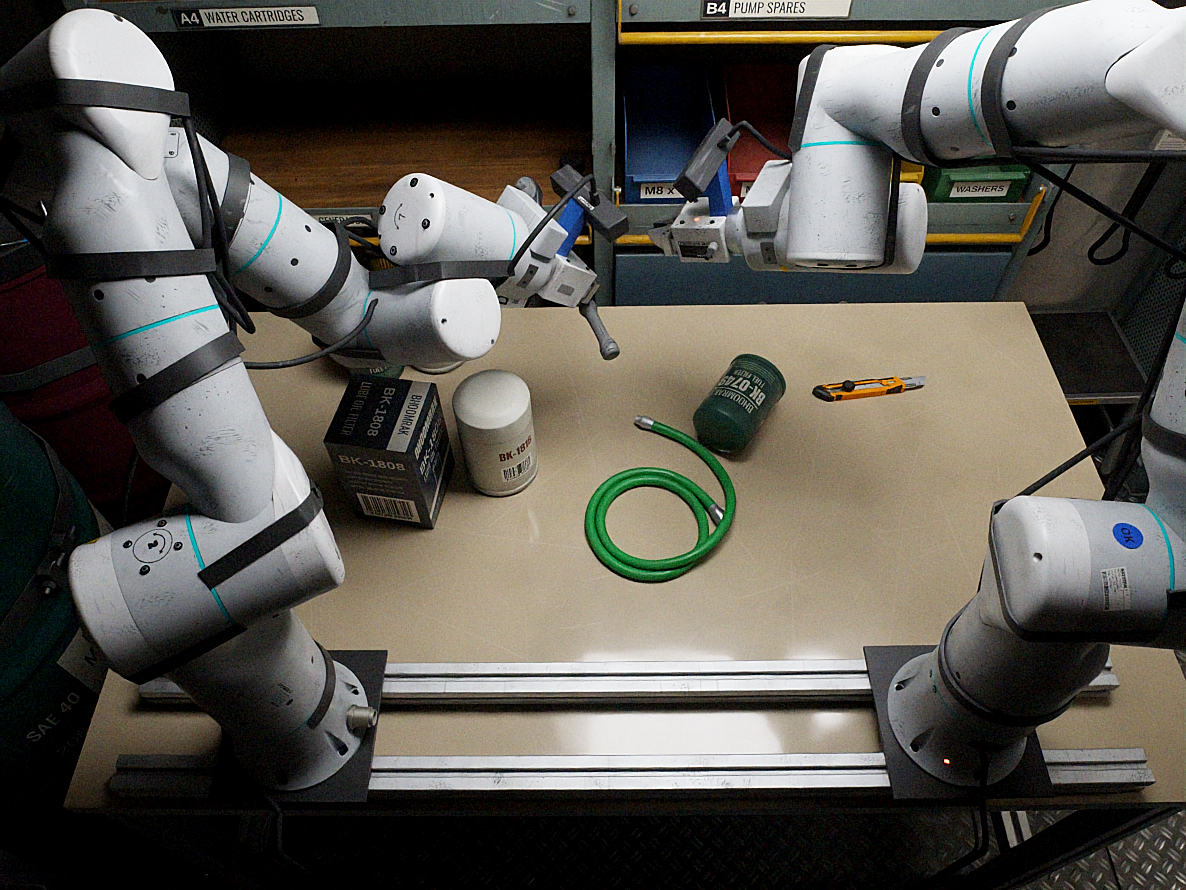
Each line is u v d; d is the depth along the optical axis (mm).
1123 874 1609
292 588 718
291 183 1522
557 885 1624
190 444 679
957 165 780
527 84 1700
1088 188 1904
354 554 1216
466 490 1278
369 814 1023
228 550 692
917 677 978
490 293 936
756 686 1048
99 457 1699
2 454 1191
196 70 1539
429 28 1635
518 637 1136
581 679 1065
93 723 1075
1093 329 2037
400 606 1166
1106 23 599
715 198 1019
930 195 1451
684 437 1311
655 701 1072
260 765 959
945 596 1158
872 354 1425
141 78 662
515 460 1211
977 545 1204
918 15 1179
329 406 1381
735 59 1677
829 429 1333
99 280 648
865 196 846
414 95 1685
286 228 843
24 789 1404
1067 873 1613
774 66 1504
